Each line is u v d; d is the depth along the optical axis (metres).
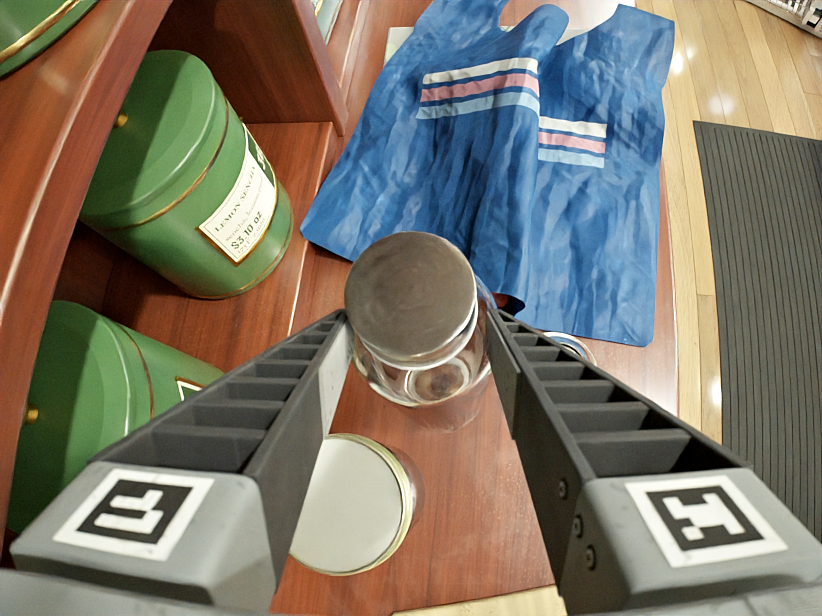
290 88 0.393
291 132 0.433
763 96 1.441
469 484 0.349
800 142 1.370
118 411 0.208
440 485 0.351
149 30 0.177
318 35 0.357
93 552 0.054
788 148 1.365
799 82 1.446
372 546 0.231
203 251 0.314
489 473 0.350
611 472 0.087
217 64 0.368
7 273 0.128
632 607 0.053
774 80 1.458
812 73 1.454
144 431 0.086
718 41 1.530
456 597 0.325
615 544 0.059
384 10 0.505
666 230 0.391
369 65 0.480
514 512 0.340
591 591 0.064
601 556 0.062
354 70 0.480
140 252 0.298
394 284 0.161
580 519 0.071
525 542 0.332
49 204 0.141
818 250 1.255
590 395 0.111
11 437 0.129
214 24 0.326
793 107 1.417
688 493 0.067
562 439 0.085
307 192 0.410
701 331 1.235
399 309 0.158
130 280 0.405
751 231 1.299
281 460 0.088
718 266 1.279
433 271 0.161
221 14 0.316
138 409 0.219
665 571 0.053
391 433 0.367
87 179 0.158
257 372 0.125
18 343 0.133
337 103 0.423
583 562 0.069
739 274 1.262
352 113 0.462
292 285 0.385
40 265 0.140
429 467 0.356
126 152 0.252
